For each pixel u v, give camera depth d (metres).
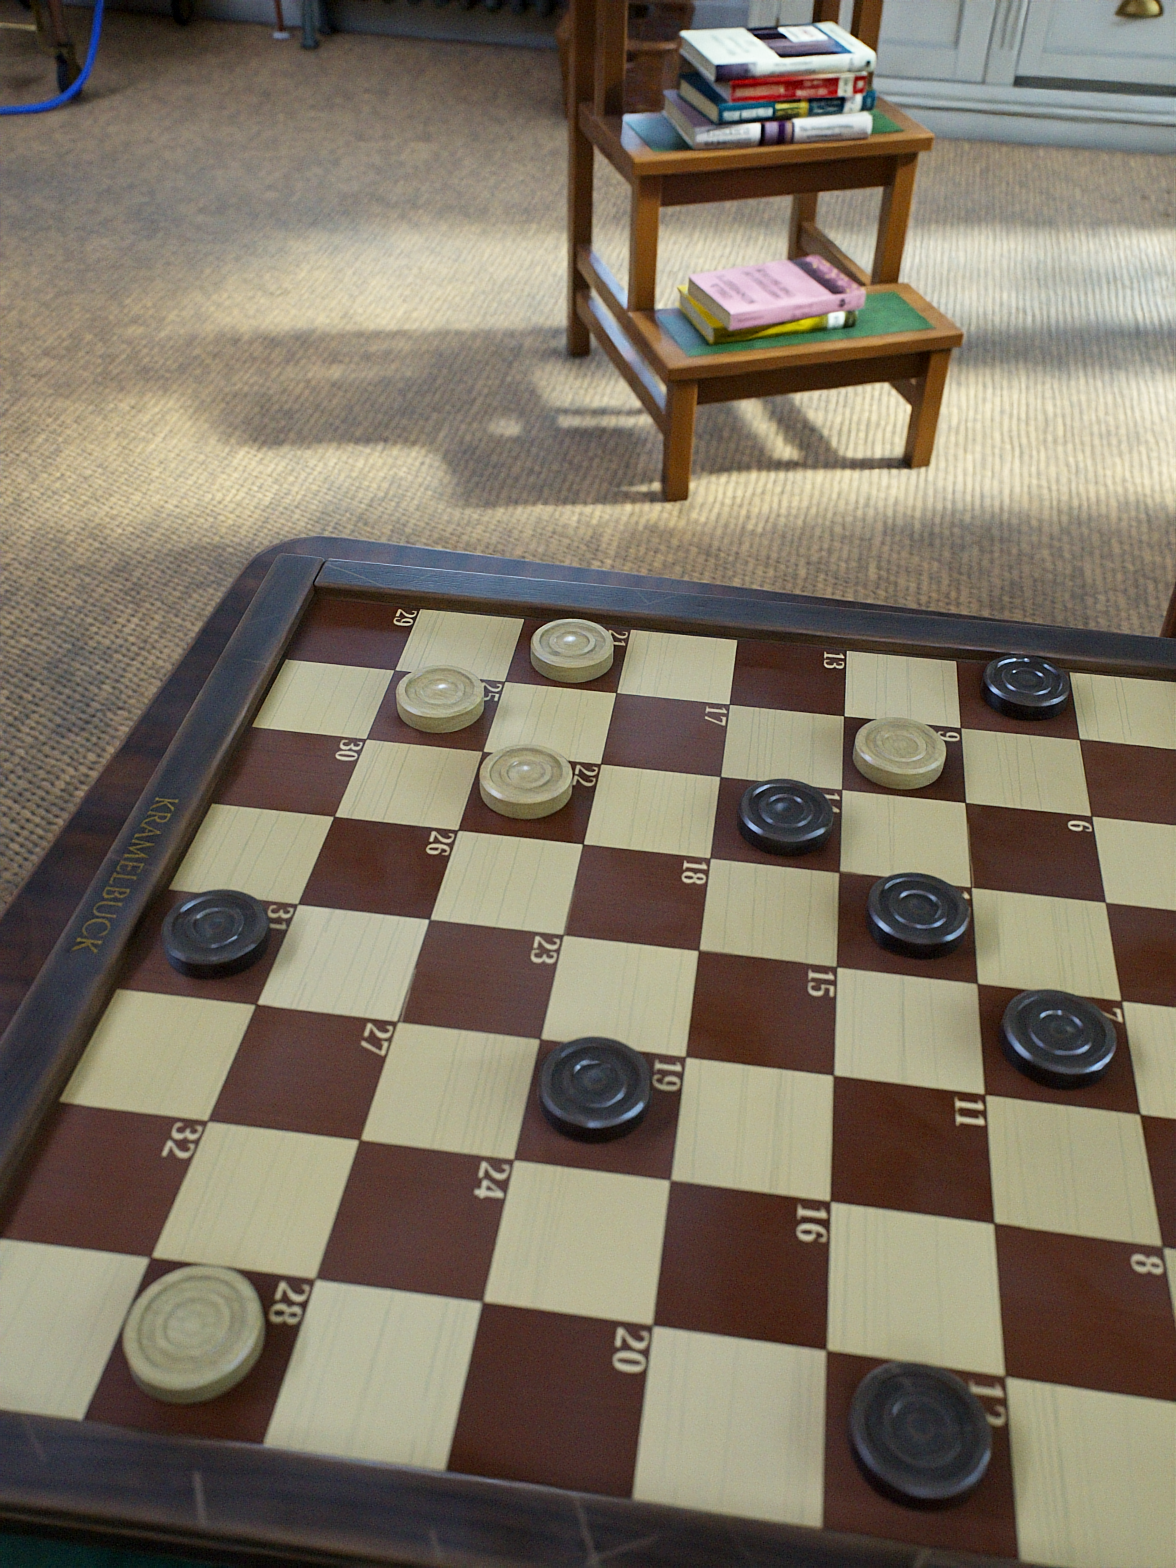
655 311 2.087
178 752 0.503
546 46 3.708
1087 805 0.502
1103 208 2.977
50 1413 0.338
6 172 2.974
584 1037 0.411
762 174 2.032
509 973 0.439
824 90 1.980
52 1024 0.414
